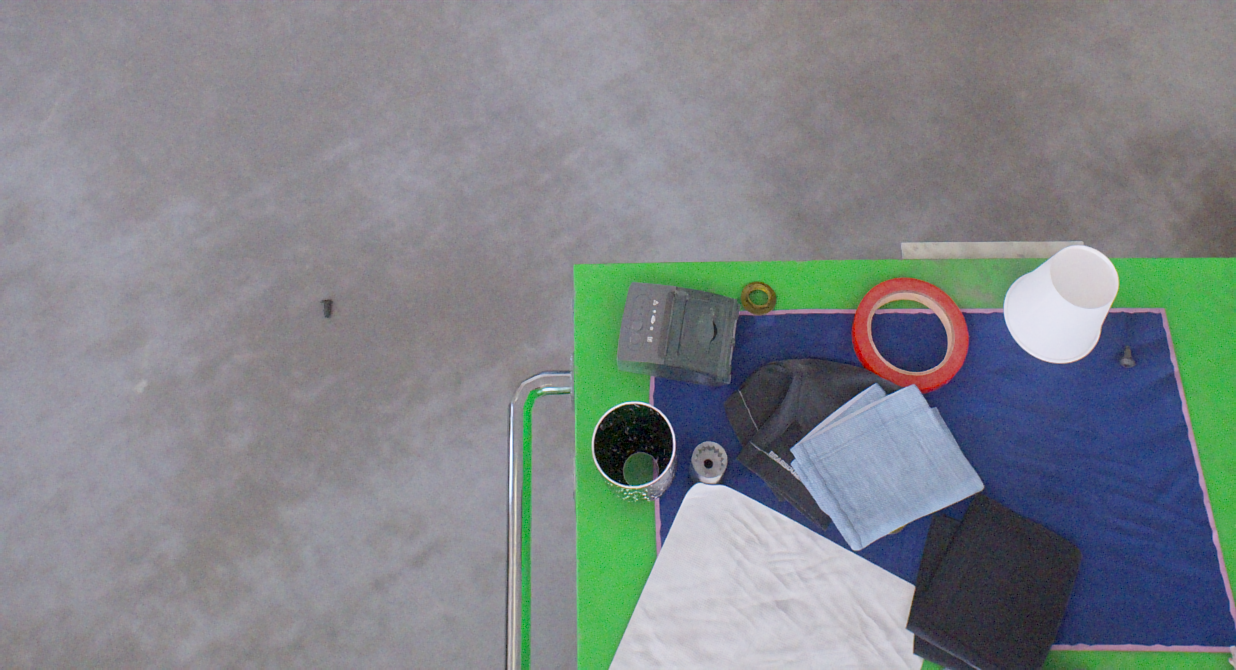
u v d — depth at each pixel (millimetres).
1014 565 1391
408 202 2697
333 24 2867
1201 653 1380
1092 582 1402
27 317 2594
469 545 2425
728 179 2726
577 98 2799
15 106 2779
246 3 2886
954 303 1503
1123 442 1461
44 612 2379
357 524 2438
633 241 2667
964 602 1376
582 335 1503
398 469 2478
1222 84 2833
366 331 2585
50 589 2394
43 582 2398
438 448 2494
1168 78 2837
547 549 2423
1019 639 1360
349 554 2417
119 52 2833
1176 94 2821
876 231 2683
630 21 2879
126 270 2633
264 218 2680
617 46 2852
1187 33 2883
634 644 1370
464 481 2470
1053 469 1448
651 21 2879
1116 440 1462
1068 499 1435
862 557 1407
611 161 2739
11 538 2428
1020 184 2730
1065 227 2693
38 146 2742
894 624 1381
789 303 1522
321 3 2888
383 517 2443
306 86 2804
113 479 2470
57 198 2695
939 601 1377
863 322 1493
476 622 2373
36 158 2731
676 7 2895
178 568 2407
